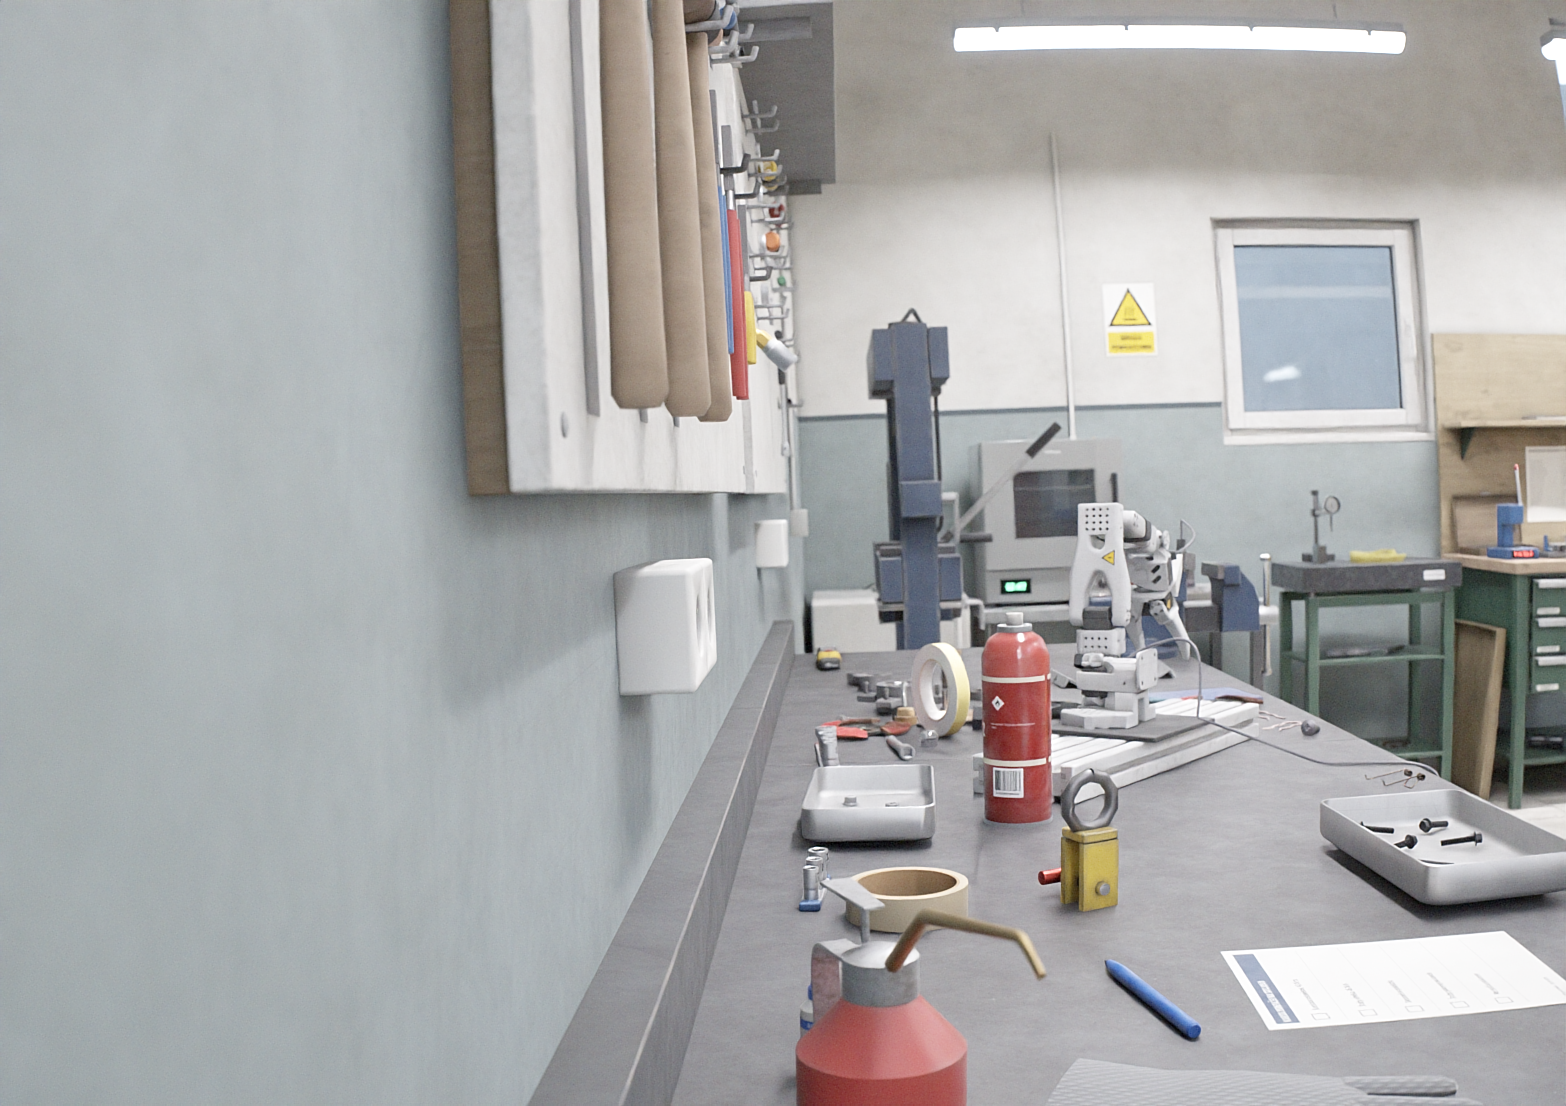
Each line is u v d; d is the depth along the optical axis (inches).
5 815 8.75
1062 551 191.40
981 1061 30.21
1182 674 89.53
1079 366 209.58
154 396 11.15
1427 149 199.64
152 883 10.75
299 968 13.66
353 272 16.14
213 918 11.81
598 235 24.97
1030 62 206.69
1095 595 99.69
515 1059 22.29
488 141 20.65
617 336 23.13
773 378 97.93
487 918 21.07
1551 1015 28.25
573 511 29.44
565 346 21.47
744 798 52.44
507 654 23.15
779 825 54.51
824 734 66.68
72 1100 9.22
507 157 19.85
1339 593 200.45
